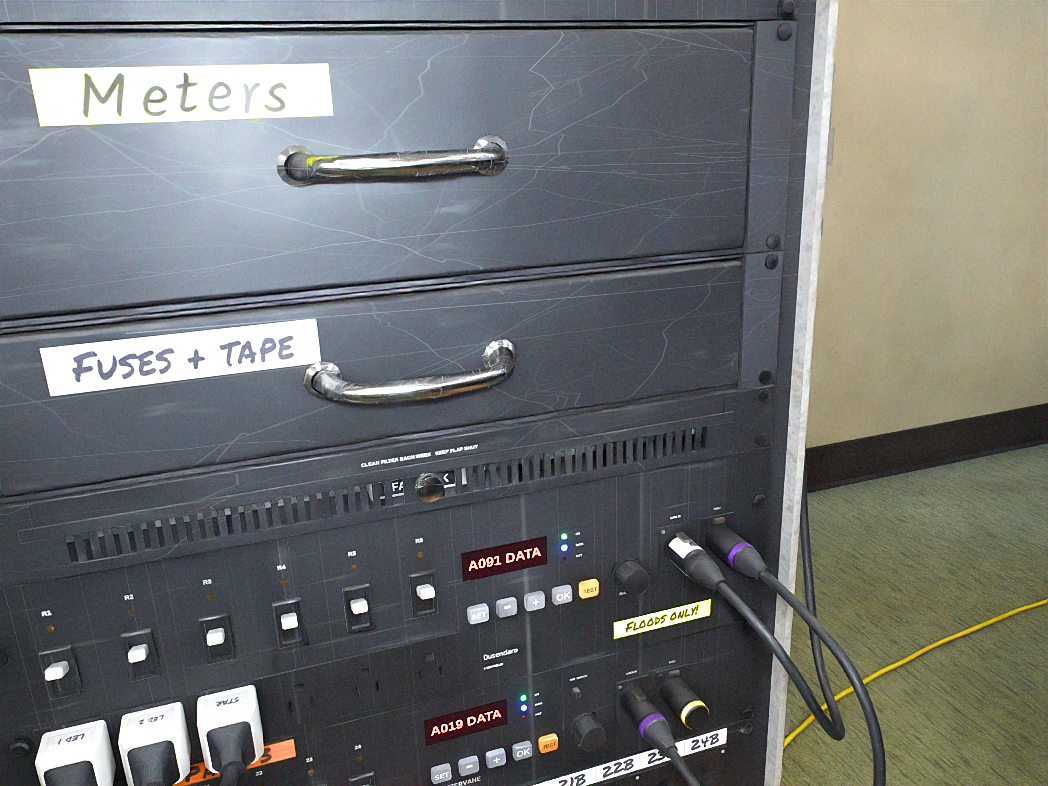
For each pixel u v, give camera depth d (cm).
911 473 186.2
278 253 42.5
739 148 49.4
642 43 45.6
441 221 44.8
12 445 40.9
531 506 51.9
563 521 53.0
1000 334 185.1
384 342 45.6
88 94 37.8
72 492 43.0
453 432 49.1
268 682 49.2
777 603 61.5
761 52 48.3
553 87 44.7
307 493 46.5
